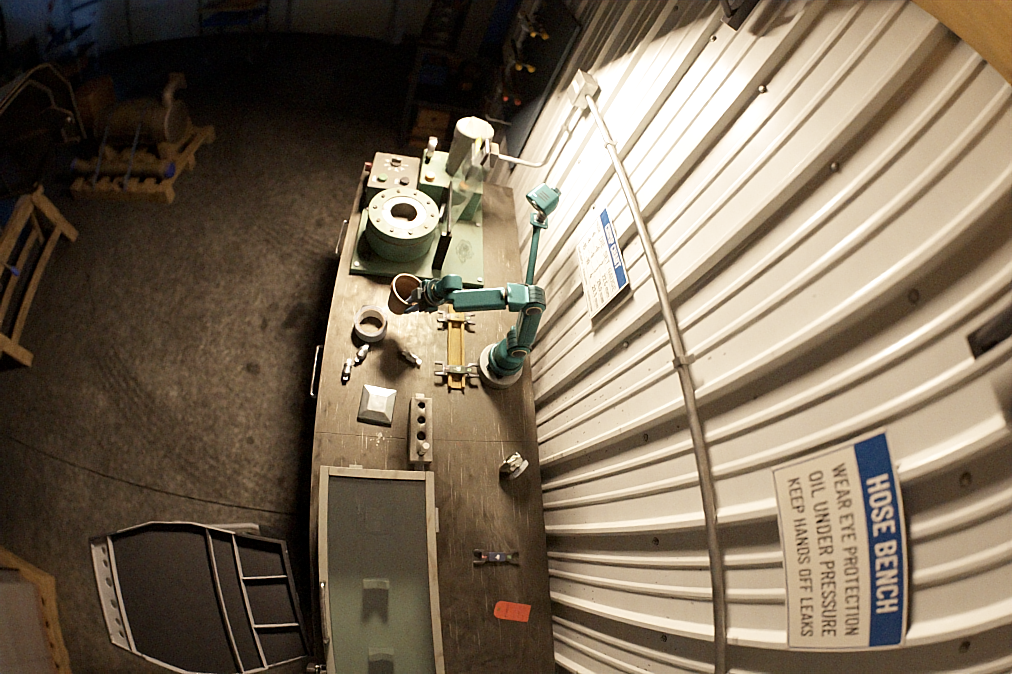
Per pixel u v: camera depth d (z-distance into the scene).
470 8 1.873
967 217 0.197
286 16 3.096
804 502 0.397
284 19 3.126
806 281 0.458
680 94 0.733
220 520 1.372
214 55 2.609
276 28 3.202
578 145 1.186
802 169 0.441
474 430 1.179
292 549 1.344
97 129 1.487
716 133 0.631
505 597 0.962
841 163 0.386
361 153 2.726
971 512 0.164
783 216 0.501
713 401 0.626
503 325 1.392
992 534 0.123
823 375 0.423
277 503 1.529
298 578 1.292
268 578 0.857
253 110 2.587
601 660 0.756
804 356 0.458
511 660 0.866
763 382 0.527
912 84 0.235
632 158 0.922
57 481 0.961
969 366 0.208
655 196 0.804
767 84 0.498
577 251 1.139
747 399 0.554
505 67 2.395
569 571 0.997
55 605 0.583
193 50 2.755
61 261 1.409
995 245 0.168
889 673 0.168
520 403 1.274
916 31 0.189
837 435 0.383
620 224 0.966
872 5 0.242
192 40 2.842
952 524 0.185
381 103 3.115
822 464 0.384
